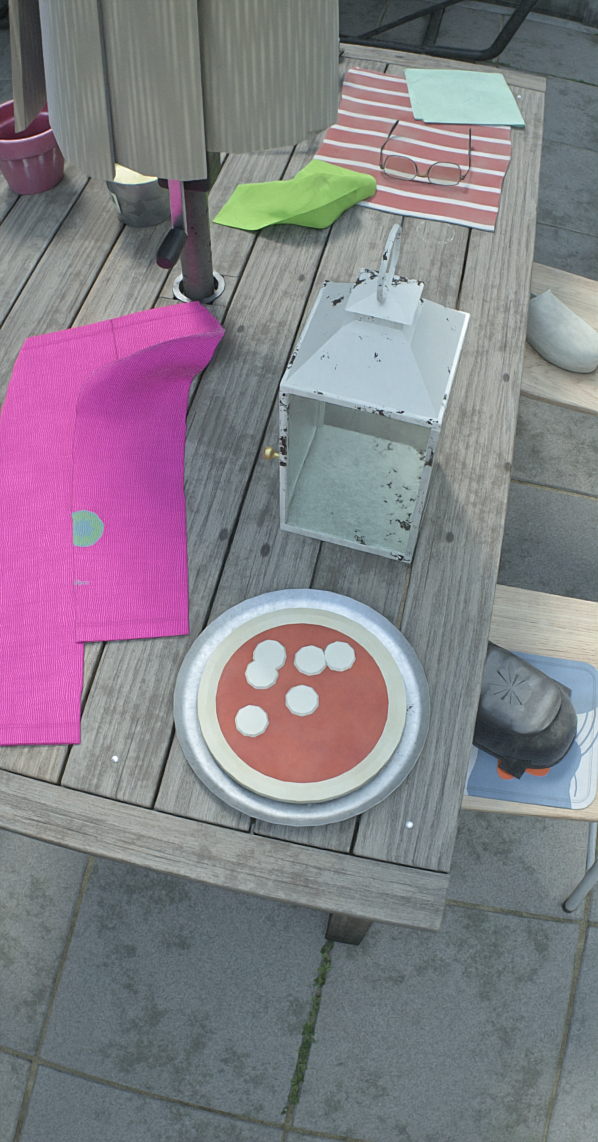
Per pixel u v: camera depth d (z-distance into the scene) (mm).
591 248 2401
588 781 1238
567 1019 1504
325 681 975
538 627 1347
